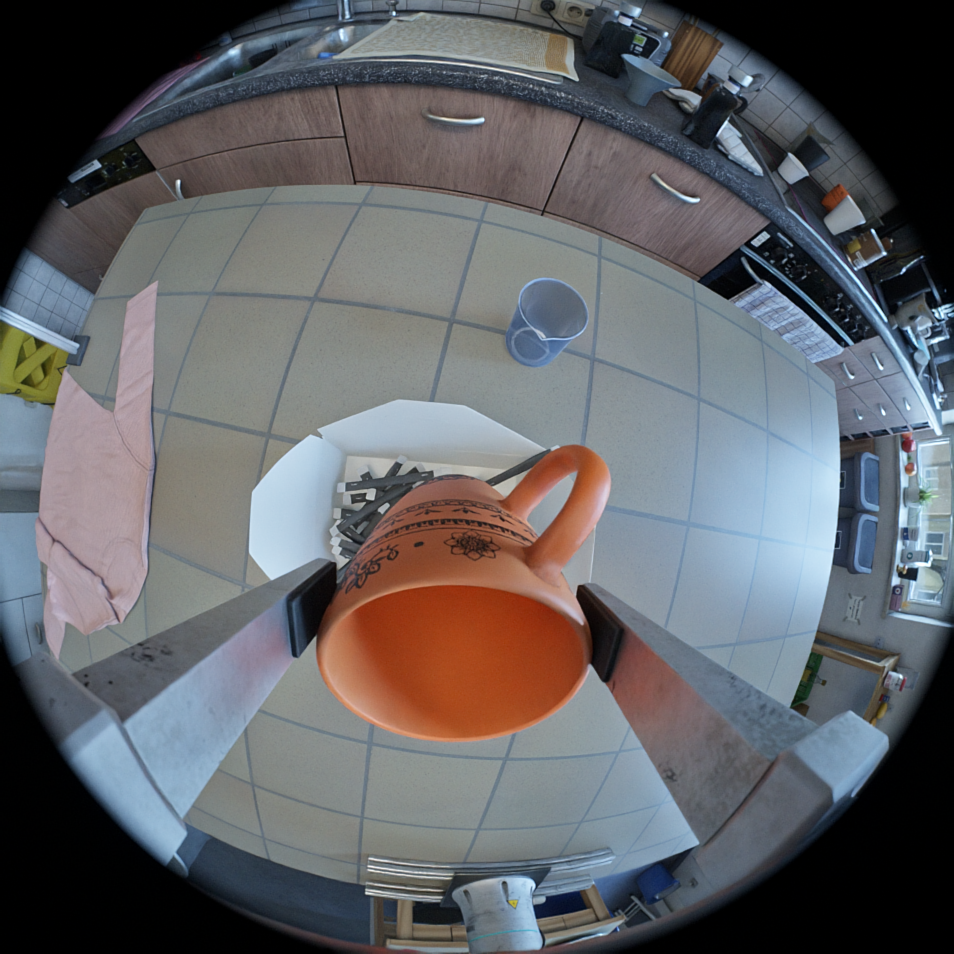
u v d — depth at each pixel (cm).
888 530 87.6
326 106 34.1
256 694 5.0
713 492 42.2
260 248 36.9
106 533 30.5
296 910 76.1
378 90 31.9
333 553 33.9
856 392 73.2
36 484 73.4
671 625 39.9
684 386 42.9
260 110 31.3
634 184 45.7
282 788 30.9
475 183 55.2
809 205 37.1
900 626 63.8
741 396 44.5
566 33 34.5
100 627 27.7
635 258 44.0
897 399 59.9
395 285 38.9
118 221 48.3
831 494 47.4
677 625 40.1
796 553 44.5
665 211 49.6
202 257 35.6
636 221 55.4
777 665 42.6
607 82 31.5
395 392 37.9
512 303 40.5
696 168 35.3
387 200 39.8
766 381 46.0
